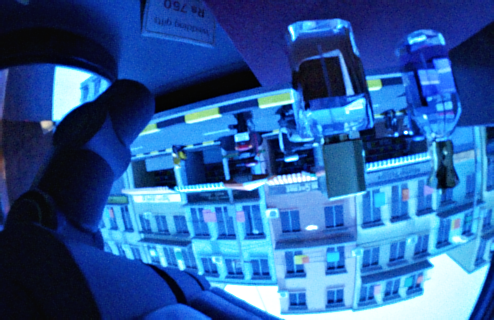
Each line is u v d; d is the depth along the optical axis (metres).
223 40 0.235
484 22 0.057
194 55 0.261
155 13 0.128
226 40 0.236
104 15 0.132
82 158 0.052
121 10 0.135
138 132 0.078
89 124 0.057
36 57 0.101
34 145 0.294
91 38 0.156
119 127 0.067
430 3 0.062
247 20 0.088
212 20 0.164
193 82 0.365
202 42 0.162
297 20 0.091
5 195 0.220
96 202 0.054
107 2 0.118
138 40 0.191
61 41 0.121
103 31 0.153
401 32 0.098
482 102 0.127
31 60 0.098
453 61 0.162
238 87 0.361
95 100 0.067
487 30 0.086
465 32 0.078
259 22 0.090
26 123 0.275
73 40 0.132
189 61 0.276
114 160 0.067
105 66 0.180
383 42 0.116
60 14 0.104
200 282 0.059
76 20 0.121
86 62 0.151
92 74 0.161
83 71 0.149
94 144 0.056
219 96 0.371
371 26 0.095
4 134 0.219
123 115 0.068
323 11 0.083
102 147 0.060
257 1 0.074
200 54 0.261
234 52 0.273
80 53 0.142
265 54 0.130
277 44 0.117
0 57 0.077
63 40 0.123
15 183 0.235
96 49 0.162
